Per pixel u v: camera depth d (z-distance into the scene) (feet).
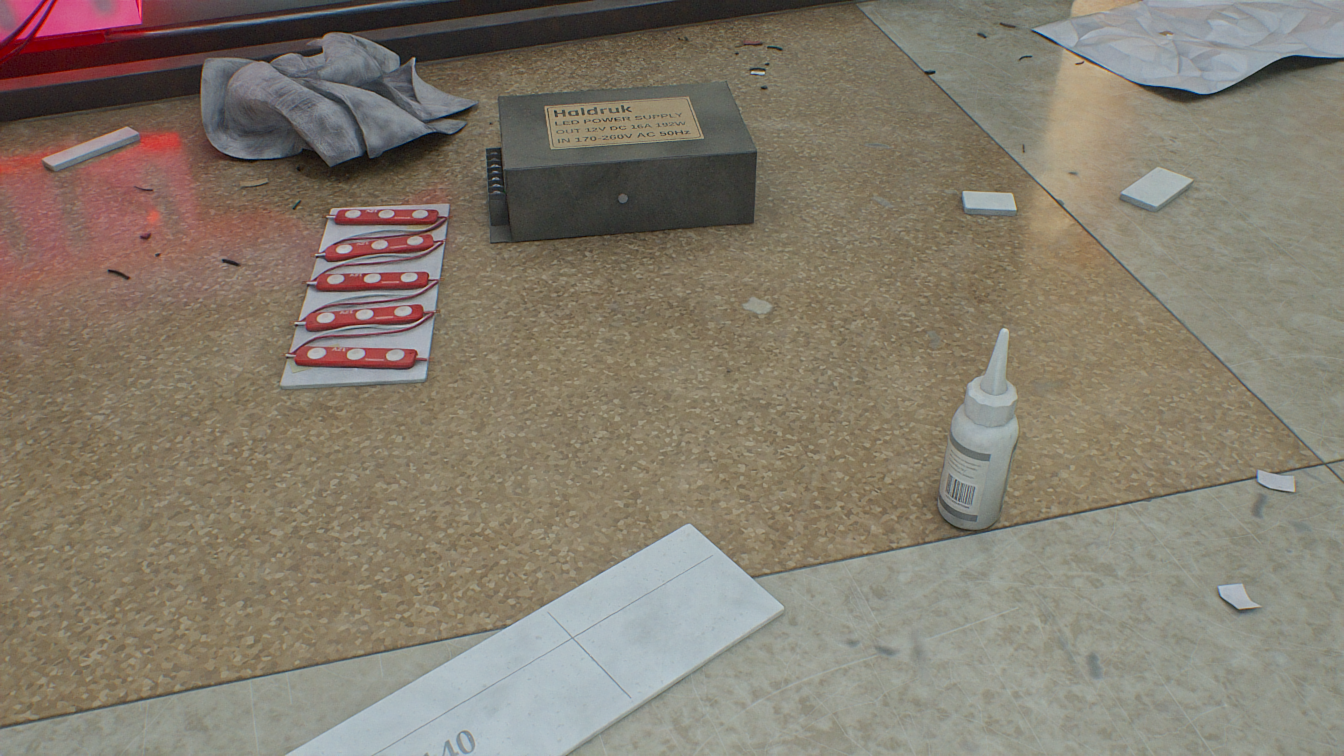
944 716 1.651
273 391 2.223
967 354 2.308
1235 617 1.789
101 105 3.148
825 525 1.944
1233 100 3.197
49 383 2.243
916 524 1.945
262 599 1.822
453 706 1.655
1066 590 1.832
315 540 1.920
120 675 1.710
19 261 2.579
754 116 3.128
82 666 1.723
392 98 3.073
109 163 2.931
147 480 2.032
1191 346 2.327
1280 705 1.665
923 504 1.982
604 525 1.945
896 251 2.603
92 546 1.911
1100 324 2.386
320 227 2.689
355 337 2.340
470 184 2.843
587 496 1.999
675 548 1.891
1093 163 2.919
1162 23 3.614
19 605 1.814
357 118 2.809
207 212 2.742
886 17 3.666
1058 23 3.588
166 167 2.914
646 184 2.593
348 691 1.687
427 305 2.426
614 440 2.111
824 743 1.618
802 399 2.200
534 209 2.589
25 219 2.720
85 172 2.895
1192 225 2.687
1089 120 3.105
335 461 2.069
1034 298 2.459
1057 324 2.386
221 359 2.301
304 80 2.841
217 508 1.978
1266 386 2.227
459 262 2.572
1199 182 2.843
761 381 2.243
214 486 2.020
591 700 1.662
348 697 1.679
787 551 1.898
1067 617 1.790
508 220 2.703
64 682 1.700
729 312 2.422
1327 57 3.419
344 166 2.916
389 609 1.806
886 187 2.827
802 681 1.699
